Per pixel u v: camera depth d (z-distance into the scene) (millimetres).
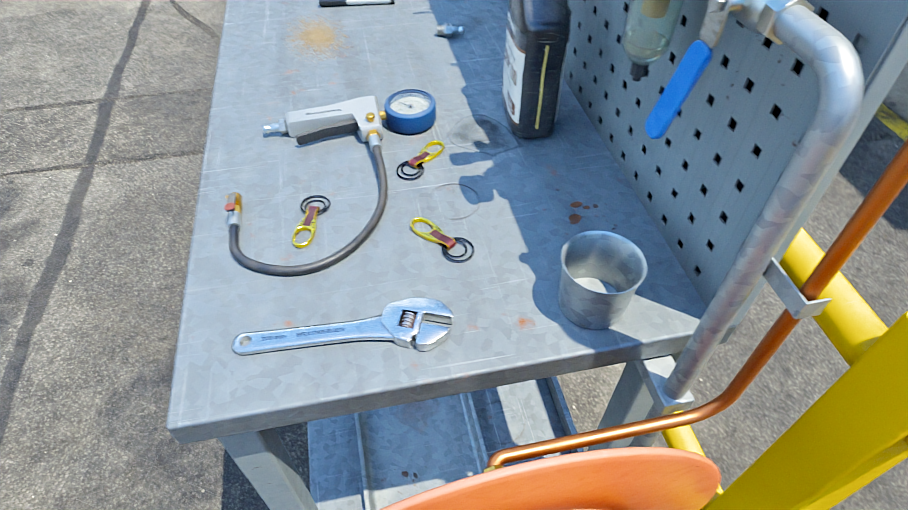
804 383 1468
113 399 1432
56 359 1509
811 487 589
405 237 629
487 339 540
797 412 1413
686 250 587
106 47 2644
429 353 529
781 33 331
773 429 1383
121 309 1622
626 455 327
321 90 828
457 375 515
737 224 498
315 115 742
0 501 1258
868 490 1281
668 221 614
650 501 408
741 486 716
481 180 694
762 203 462
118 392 1445
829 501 620
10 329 1573
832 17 366
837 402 537
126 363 1503
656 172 625
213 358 525
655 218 641
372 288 581
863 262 1751
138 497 1269
